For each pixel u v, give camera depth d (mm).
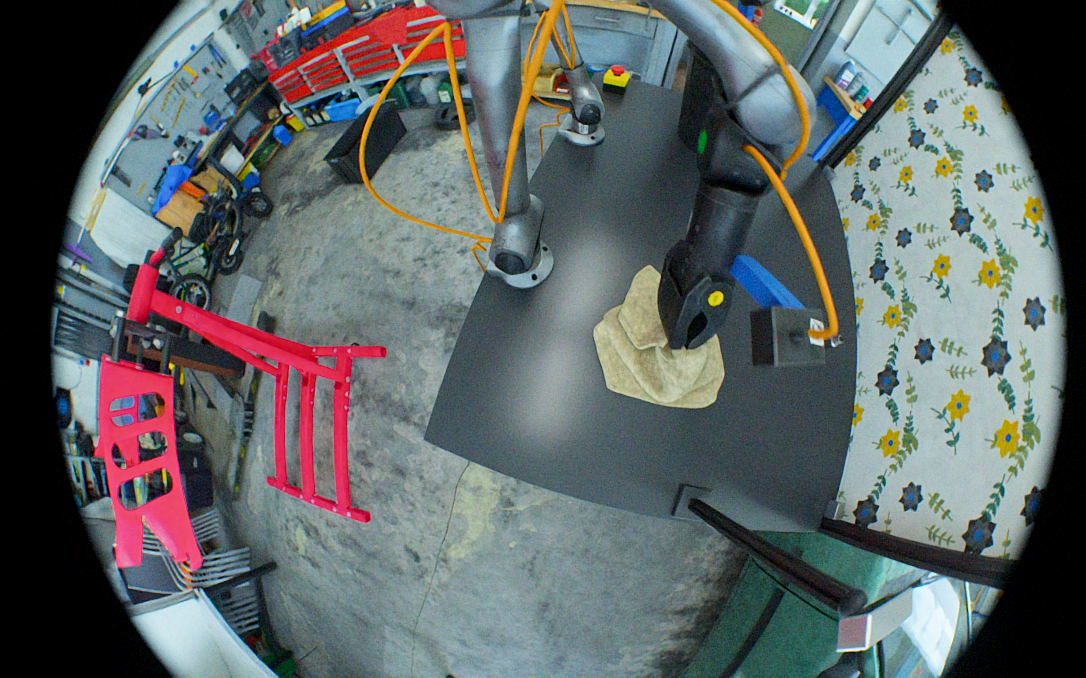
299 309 1328
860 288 482
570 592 1010
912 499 188
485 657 893
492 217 305
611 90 640
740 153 172
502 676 853
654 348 464
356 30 842
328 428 1176
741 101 123
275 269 1409
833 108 789
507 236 370
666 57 1229
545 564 1047
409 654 862
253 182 1480
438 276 1348
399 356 1261
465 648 905
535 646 923
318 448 1150
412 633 912
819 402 449
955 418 143
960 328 155
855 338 479
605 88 638
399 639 891
